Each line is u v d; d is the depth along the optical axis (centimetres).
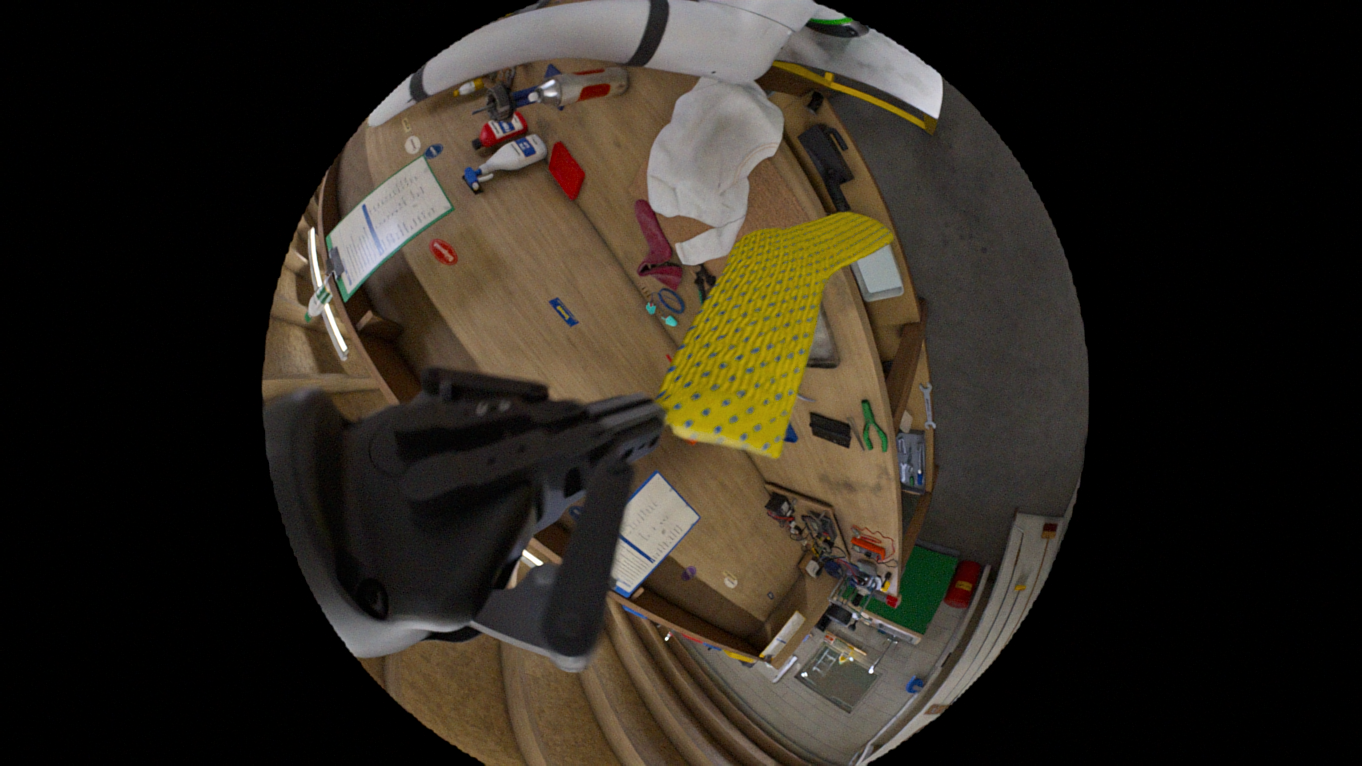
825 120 56.0
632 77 31.0
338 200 27.1
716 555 109.8
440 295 56.8
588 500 6.7
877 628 173.9
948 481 130.3
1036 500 64.6
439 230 53.8
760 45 14.3
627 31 11.5
